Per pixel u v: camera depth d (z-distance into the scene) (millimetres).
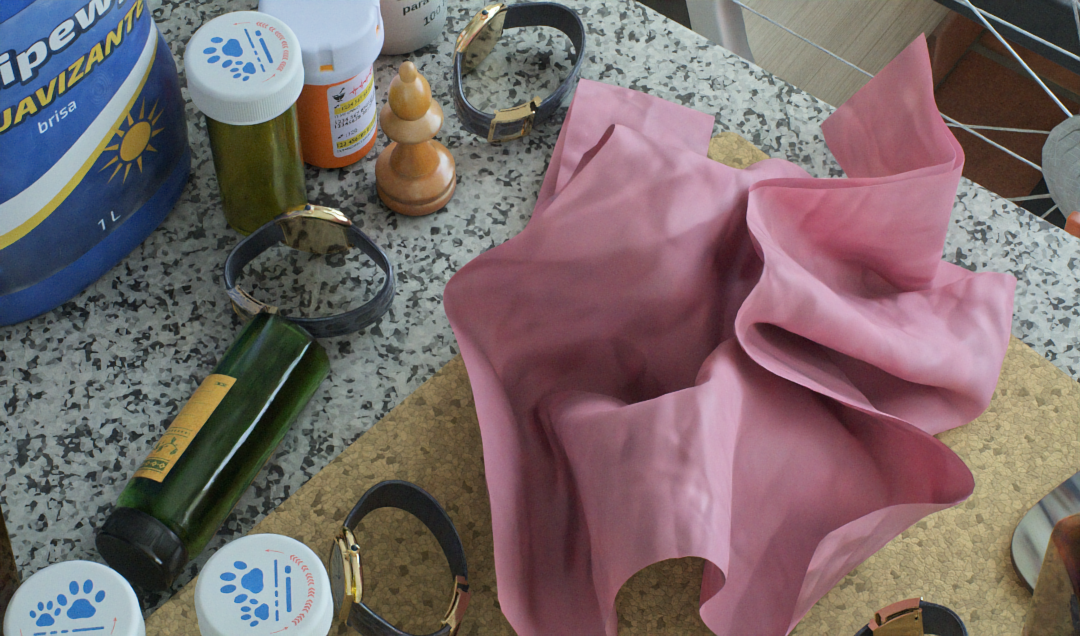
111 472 933
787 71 1875
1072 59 1409
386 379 954
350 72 957
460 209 996
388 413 940
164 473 892
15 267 937
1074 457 928
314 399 949
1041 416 937
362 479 925
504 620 893
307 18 951
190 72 922
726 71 1033
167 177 975
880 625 881
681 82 1030
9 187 908
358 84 974
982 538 910
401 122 962
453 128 1018
